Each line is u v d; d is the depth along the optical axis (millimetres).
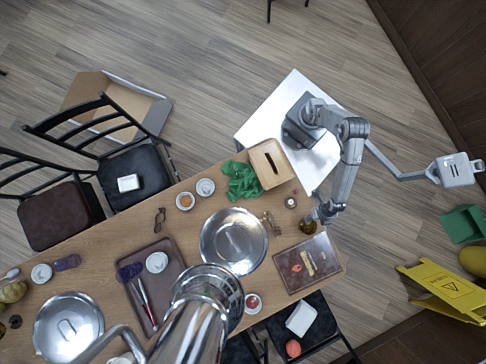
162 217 1073
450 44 1541
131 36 1943
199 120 1872
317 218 778
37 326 1014
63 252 1057
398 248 1772
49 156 1842
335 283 1747
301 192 1084
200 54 1928
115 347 1017
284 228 1068
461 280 1438
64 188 1355
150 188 1355
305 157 1191
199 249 1058
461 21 1425
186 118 1873
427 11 1574
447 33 1526
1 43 1937
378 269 1757
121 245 1060
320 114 780
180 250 1058
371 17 1961
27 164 1836
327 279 1045
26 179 1824
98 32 1947
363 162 1838
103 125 1863
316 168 1185
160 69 1915
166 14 1963
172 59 1923
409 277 1751
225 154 1844
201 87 1899
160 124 1817
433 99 1831
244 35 1944
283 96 1223
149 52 1929
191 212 1075
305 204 1079
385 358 1511
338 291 1741
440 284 1461
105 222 1070
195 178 1091
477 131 1645
